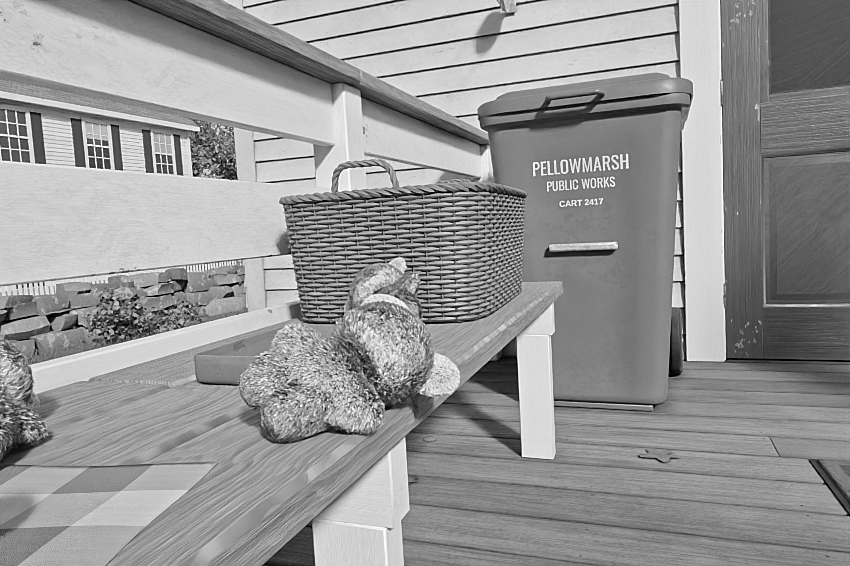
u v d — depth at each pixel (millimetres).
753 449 1525
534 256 1890
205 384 665
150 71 876
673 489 1329
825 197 2267
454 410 1990
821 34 2257
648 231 1760
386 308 522
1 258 670
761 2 2303
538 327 1508
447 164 2160
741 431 1654
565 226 1847
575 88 1790
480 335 859
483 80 2653
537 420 1532
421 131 1920
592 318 1867
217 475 404
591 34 2487
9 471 430
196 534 324
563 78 2546
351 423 459
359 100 1443
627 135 1738
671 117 1694
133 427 520
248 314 1086
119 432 508
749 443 1566
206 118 998
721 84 2330
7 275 675
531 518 1234
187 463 426
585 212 1820
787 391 1988
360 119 1446
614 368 1870
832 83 2260
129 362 829
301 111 1256
